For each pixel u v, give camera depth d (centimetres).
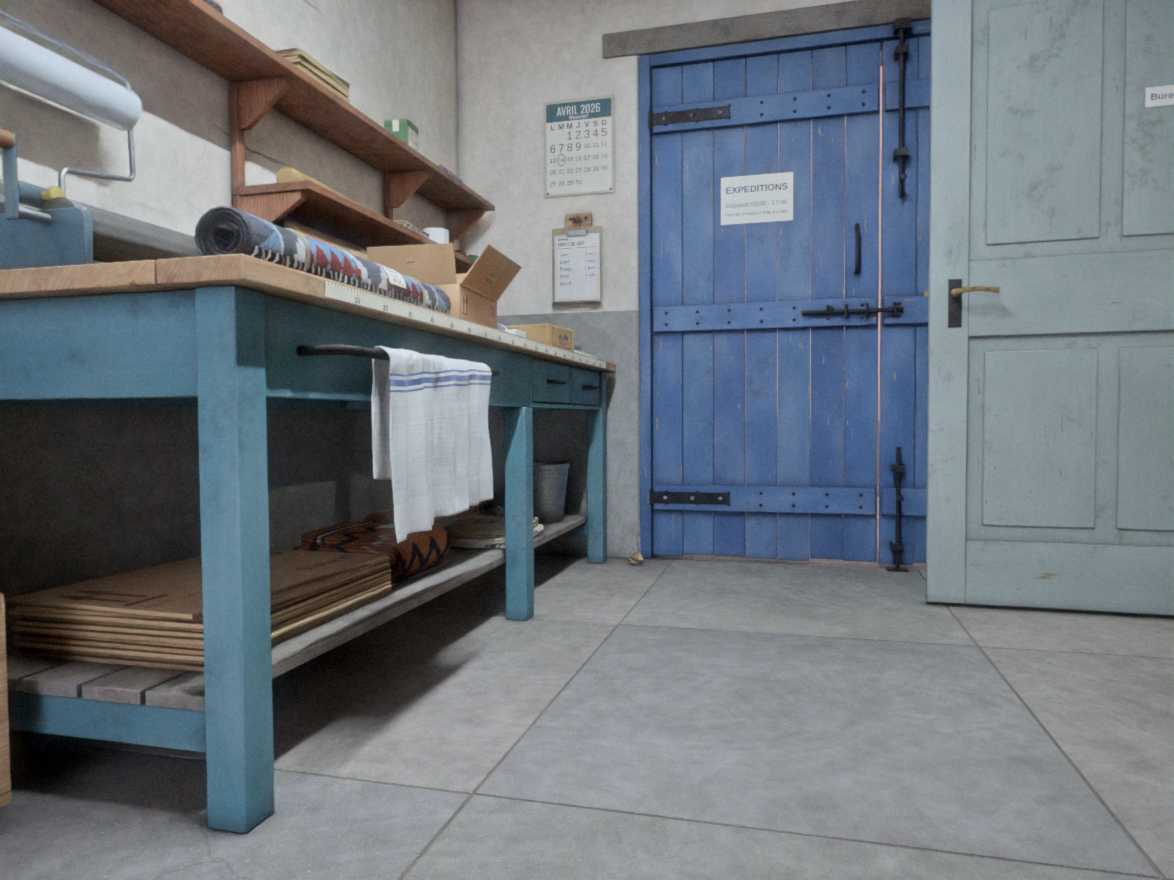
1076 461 246.0
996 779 134.9
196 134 205.6
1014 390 250.3
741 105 330.8
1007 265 249.0
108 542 179.9
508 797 129.8
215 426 117.0
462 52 362.4
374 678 189.7
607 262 348.9
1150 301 238.2
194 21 183.7
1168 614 239.9
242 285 116.9
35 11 162.1
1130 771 137.7
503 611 255.3
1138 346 240.6
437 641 221.0
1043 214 246.1
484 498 184.2
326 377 139.9
